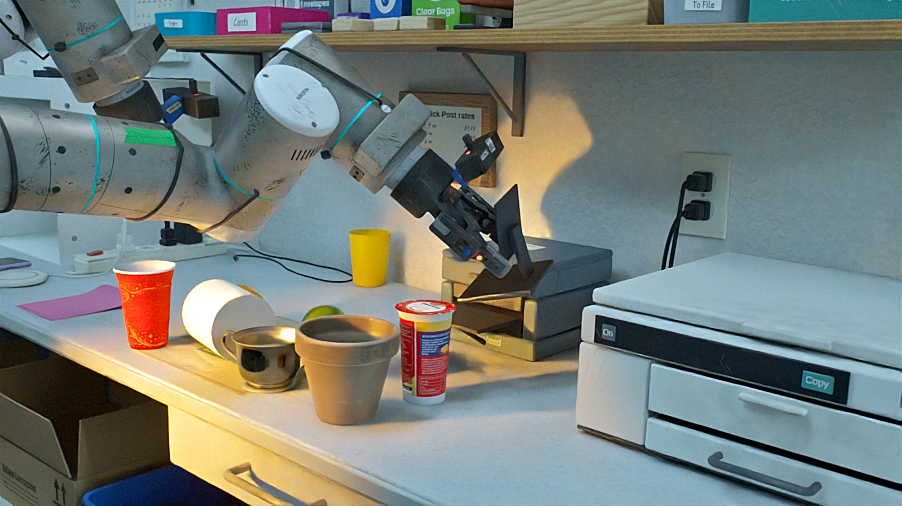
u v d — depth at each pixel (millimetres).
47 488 1558
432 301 1054
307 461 906
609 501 801
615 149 1311
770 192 1166
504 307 1203
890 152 1064
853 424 752
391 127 1017
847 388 752
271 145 957
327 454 889
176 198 956
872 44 914
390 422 972
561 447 917
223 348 1136
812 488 764
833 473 770
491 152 1045
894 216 1070
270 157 968
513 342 1200
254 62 1835
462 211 1057
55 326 1303
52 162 861
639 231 1302
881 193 1076
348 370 928
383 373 959
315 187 1774
